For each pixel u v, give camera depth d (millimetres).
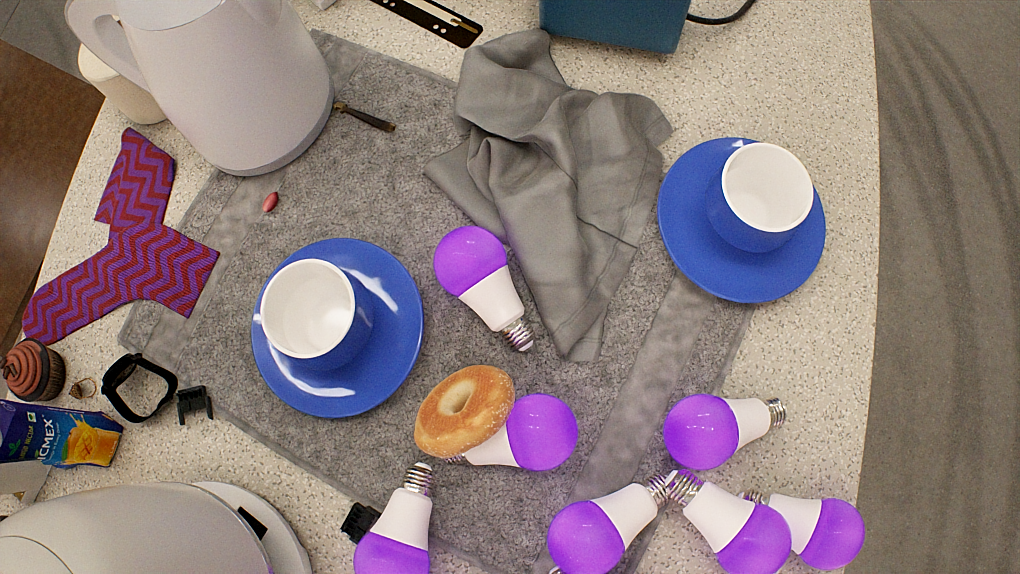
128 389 533
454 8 628
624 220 557
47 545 255
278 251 559
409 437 516
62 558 253
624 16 552
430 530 496
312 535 499
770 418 488
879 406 1389
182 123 483
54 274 565
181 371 532
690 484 455
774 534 420
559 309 524
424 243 558
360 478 507
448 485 505
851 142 582
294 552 473
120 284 553
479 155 548
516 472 507
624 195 560
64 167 1111
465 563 492
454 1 631
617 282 542
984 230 1497
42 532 260
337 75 606
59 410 439
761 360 530
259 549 410
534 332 517
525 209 531
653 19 547
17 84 1178
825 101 594
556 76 601
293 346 492
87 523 281
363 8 632
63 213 582
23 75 1184
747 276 528
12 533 256
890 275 1471
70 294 555
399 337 520
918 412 1381
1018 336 1419
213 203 574
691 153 555
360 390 510
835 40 614
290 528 488
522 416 464
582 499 500
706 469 468
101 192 587
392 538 450
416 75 603
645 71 604
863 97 595
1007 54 1650
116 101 554
